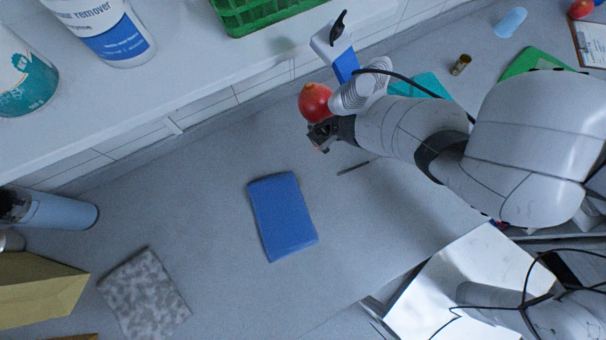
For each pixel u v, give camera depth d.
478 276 0.763
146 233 0.720
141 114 0.318
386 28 0.824
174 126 0.706
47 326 0.649
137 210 0.741
